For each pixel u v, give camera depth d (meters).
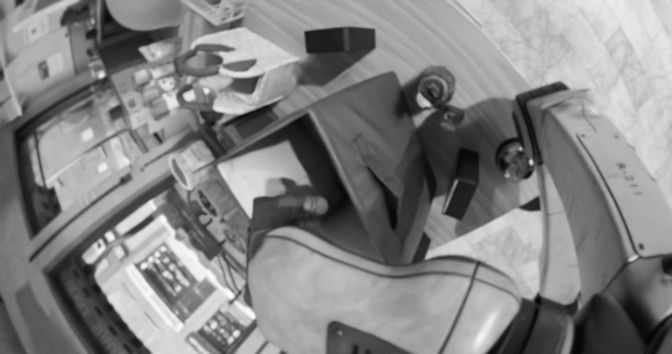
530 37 0.697
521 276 1.325
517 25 0.704
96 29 1.399
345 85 0.485
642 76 0.349
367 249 0.408
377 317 0.071
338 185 0.641
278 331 0.097
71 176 6.096
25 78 0.824
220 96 0.480
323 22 0.427
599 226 0.067
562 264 0.241
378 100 0.328
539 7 0.591
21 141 1.063
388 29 0.375
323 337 0.081
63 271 1.109
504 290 0.060
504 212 0.433
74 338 0.734
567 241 0.230
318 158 0.592
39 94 1.207
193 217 2.802
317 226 0.202
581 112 0.119
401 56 0.393
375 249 0.398
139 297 7.852
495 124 0.363
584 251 0.080
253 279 0.099
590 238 0.075
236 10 0.459
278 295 0.090
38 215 1.088
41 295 0.662
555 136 0.134
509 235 1.248
